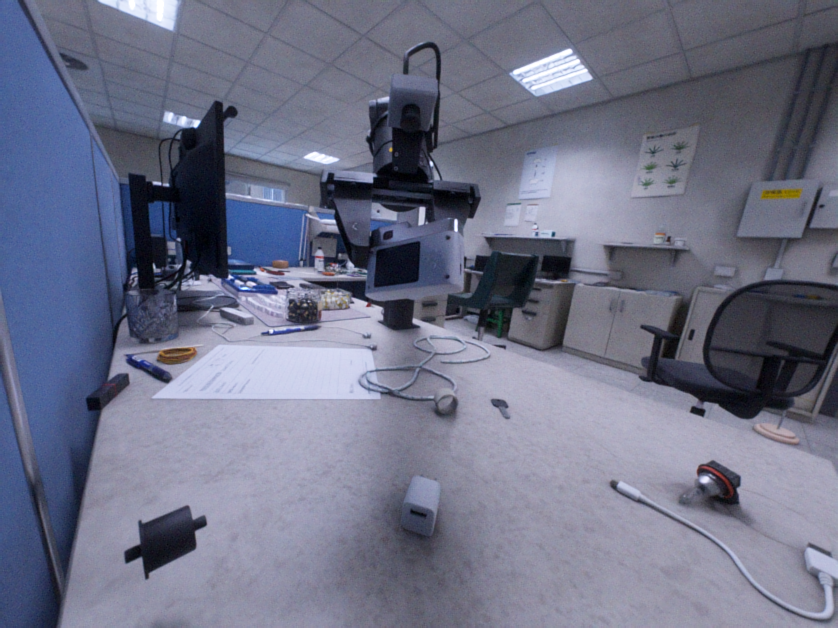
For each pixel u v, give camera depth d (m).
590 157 3.269
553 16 2.088
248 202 1.998
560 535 0.239
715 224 2.582
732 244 2.513
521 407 0.442
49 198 0.341
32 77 0.312
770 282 1.150
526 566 0.213
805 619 0.189
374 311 0.998
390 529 0.233
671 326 2.699
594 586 0.202
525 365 0.617
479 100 3.363
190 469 0.273
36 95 0.322
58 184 0.385
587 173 3.304
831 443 1.811
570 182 3.443
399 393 0.439
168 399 0.382
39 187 0.310
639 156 2.945
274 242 2.159
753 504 0.286
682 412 0.467
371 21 2.297
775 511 0.279
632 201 3.018
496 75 2.860
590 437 0.379
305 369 0.506
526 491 0.282
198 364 0.489
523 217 3.903
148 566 0.149
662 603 0.194
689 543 0.240
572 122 3.375
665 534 0.247
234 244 1.999
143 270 0.808
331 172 0.275
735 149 2.454
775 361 1.197
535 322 3.221
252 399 0.401
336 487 0.269
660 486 0.302
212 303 0.864
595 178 3.250
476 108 3.555
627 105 2.982
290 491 0.260
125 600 0.172
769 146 2.313
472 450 0.336
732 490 0.270
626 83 2.779
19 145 0.264
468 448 0.339
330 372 0.503
